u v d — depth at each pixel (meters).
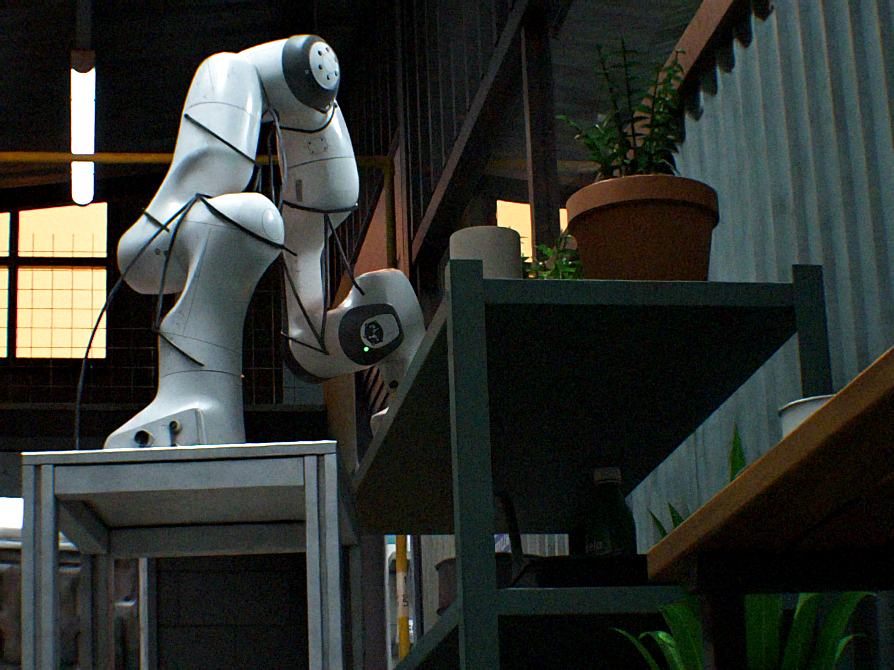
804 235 2.794
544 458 3.153
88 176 7.465
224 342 2.978
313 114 3.265
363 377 7.509
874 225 2.519
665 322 2.537
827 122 2.714
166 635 8.049
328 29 7.475
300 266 3.360
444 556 5.572
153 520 3.099
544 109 4.660
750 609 2.122
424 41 6.153
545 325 2.531
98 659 3.082
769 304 2.495
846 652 2.391
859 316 2.580
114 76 7.564
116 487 2.754
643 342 2.611
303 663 8.093
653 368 2.721
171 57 7.531
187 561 8.137
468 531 2.369
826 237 2.701
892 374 1.327
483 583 2.355
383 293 3.323
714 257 3.173
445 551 5.574
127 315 9.661
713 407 2.914
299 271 3.359
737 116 3.102
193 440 2.914
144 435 2.929
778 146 2.913
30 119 7.810
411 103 6.311
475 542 2.366
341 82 8.148
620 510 2.816
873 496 1.616
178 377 2.957
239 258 2.976
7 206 8.286
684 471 3.349
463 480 2.384
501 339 2.579
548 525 3.603
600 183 2.614
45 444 8.146
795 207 2.808
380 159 6.237
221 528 3.128
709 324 2.551
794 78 2.844
